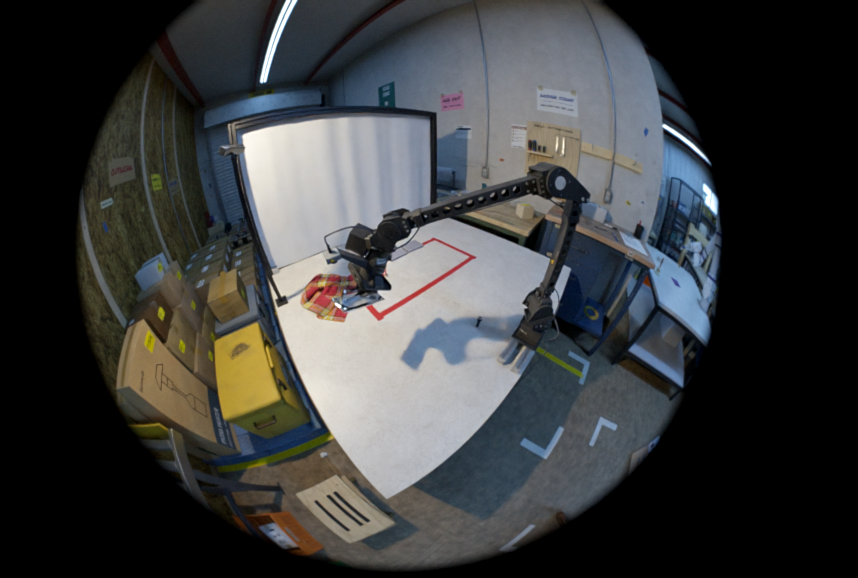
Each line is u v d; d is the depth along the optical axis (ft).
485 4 2.426
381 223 1.474
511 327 2.203
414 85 6.601
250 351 2.483
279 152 2.804
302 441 2.332
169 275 2.279
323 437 2.518
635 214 2.516
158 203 3.290
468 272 3.287
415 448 1.126
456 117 6.000
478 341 2.103
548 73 2.883
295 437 2.139
